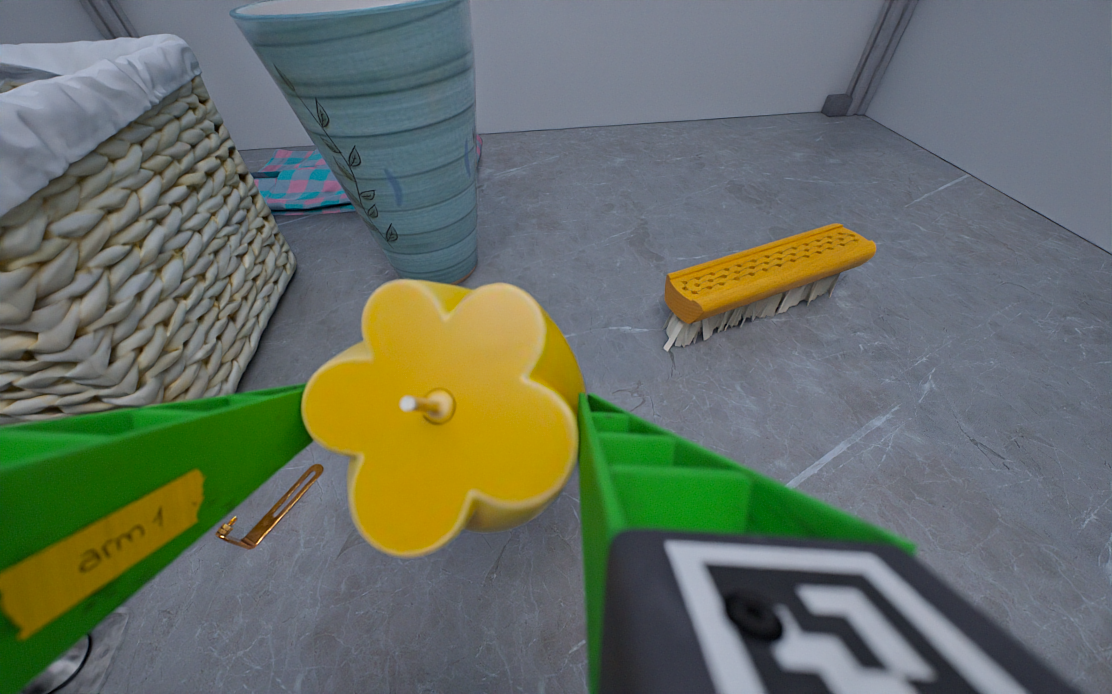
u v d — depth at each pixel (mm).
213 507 72
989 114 488
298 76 248
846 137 617
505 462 88
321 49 231
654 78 658
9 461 57
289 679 198
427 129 285
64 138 205
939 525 231
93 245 219
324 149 296
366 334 96
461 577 226
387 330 96
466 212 362
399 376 93
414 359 94
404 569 230
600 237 460
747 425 282
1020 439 264
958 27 519
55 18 524
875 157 564
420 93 266
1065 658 188
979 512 234
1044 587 207
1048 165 434
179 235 281
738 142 627
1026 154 453
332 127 273
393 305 97
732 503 52
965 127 517
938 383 298
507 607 214
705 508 53
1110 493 238
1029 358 309
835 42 628
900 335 332
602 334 352
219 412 73
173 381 265
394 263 386
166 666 205
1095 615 198
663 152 616
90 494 53
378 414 92
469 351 93
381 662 201
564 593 217
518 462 88
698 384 309
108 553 55
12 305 181
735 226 461
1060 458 254
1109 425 267
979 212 453
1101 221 395
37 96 197
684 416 290
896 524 232
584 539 65
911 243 419
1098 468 248
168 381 261
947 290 367
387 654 203
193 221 296
